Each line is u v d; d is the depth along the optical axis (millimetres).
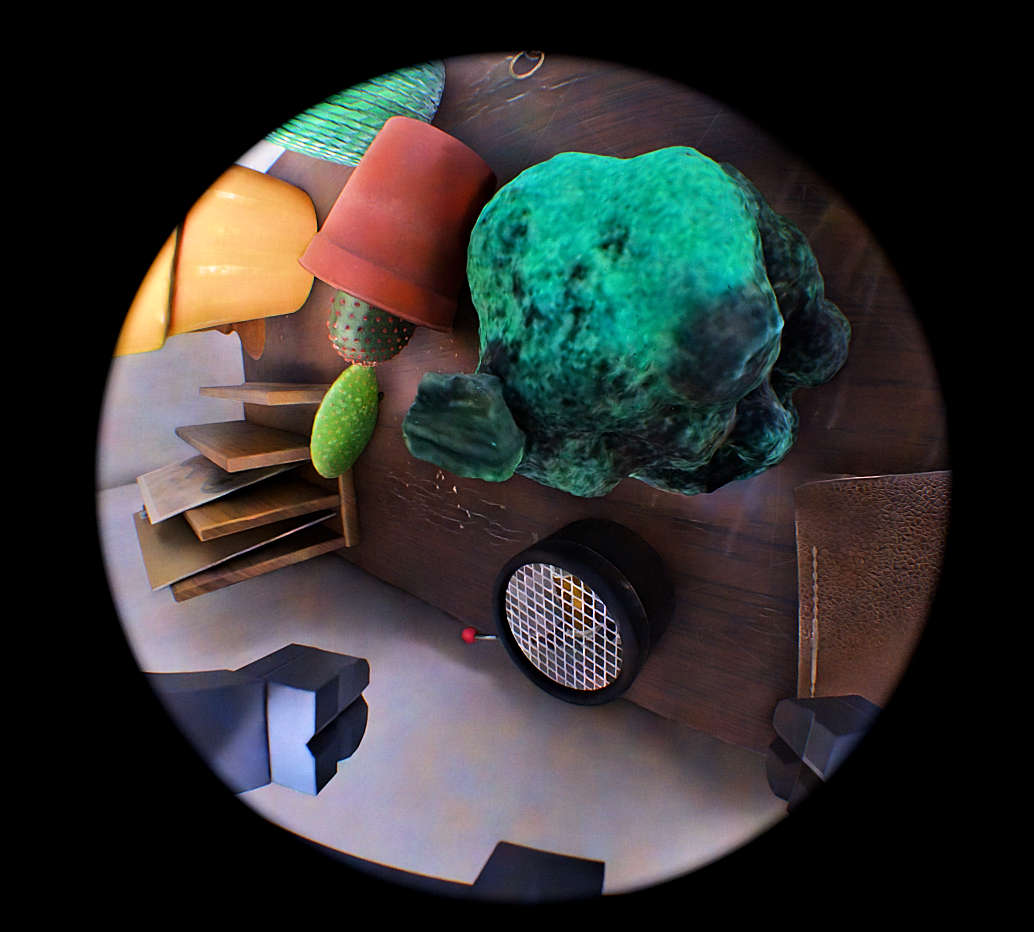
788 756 53
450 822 131
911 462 80
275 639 241
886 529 74
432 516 203
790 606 105
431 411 58
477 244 56
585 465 67
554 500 151
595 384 50
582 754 162
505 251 53
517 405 59
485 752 164
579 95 109
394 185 107
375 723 179
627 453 68
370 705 190
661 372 50
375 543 248
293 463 252
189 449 803
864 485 79
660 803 136
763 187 87
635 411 55
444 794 143
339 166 198
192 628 244
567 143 117
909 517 70
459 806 138
